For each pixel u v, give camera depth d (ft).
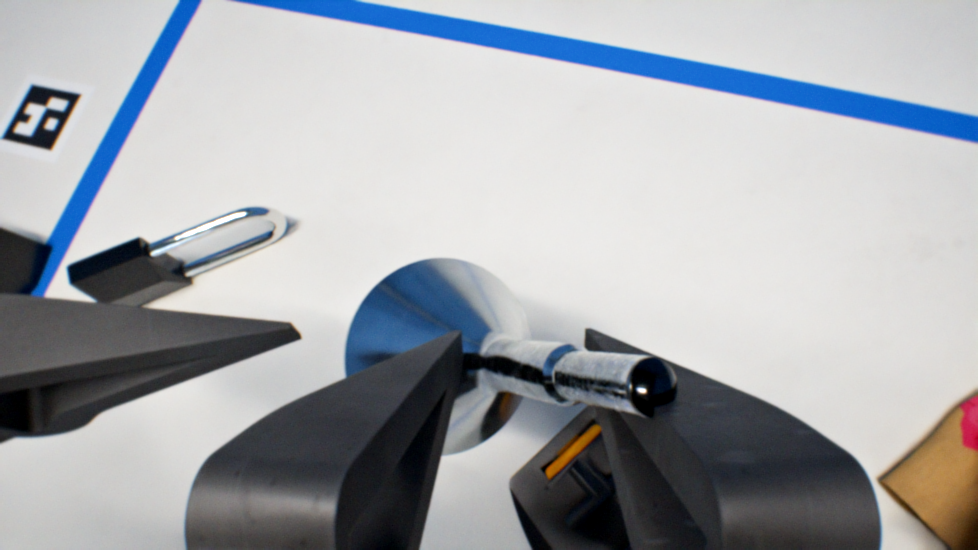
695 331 1.006
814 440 0.247
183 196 1.203
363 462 0.253
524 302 1.055
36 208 1.236
